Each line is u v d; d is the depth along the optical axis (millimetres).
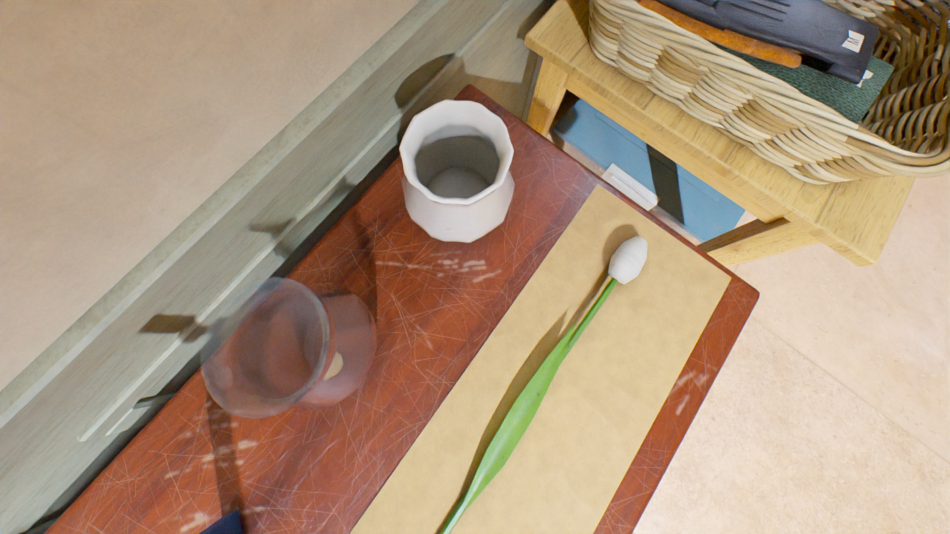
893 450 1071
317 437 424
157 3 223
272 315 467
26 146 214
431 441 421
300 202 467
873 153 436
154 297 335
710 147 568
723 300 468
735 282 475
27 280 260
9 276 249
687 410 430
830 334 1172
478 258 488
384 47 397
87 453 429
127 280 321
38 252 254
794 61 508
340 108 384
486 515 399
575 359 447
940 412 1101
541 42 633
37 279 265
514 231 499
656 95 598
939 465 1059
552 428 424
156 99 256
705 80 512
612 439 420
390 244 495
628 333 456
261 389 440
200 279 404
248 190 350
